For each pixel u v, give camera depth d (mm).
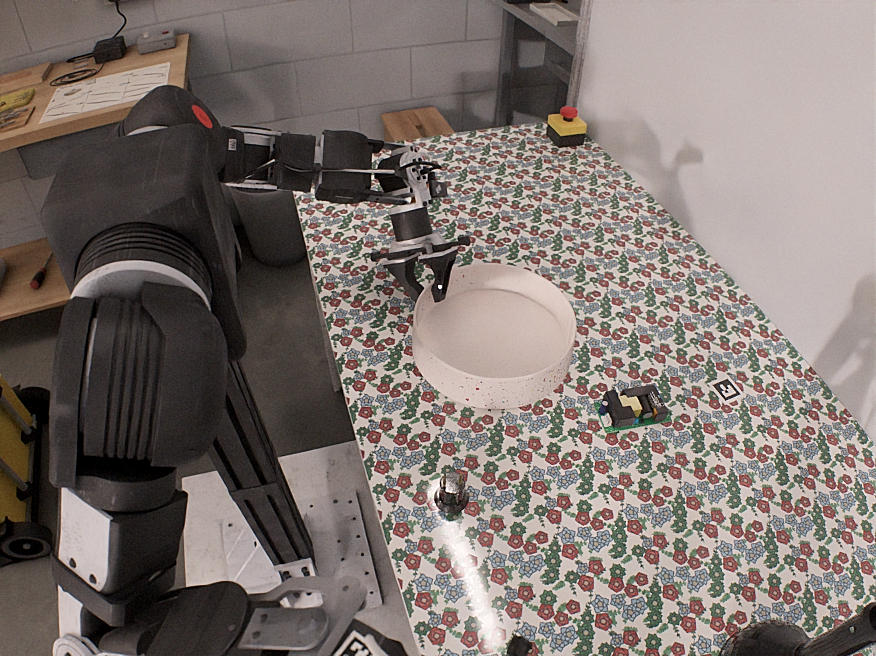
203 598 320
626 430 753
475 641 565
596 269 984
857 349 736
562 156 1256
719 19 835
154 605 346
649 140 1111
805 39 689
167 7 1687
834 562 610
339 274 964
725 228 962
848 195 696
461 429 753
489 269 900
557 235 1049
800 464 710
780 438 741
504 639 566
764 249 882
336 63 2038
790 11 697
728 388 803
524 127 1350
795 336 854
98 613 320
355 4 1902
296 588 322
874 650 370
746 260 929
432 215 1085
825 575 599
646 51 1040
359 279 955
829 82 674
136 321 308
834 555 616
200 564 929
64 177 370
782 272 854
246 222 2058
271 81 2003
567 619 581
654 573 615
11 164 1834
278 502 722
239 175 664
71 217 350
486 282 921
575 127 1252
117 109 1341
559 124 1252
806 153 750
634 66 1090
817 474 698
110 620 317
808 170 754
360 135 779
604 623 576
